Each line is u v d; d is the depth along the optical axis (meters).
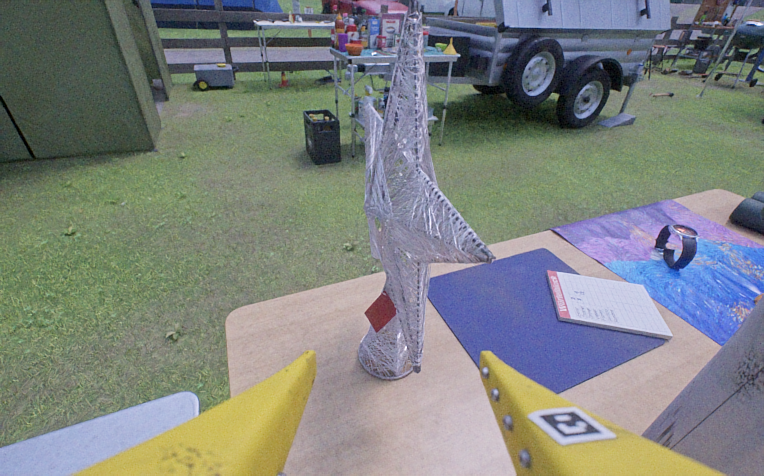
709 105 4.809
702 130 3.799
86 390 1.111
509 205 2.229
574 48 3.308
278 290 1.515
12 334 1.272
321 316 0.495
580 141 3.321
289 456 0.345
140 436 0.429
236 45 4.597
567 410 0.083
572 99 3.376
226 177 2.382
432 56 2.547
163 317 1.358
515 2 2.825
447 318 0.498
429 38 3.162
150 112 2.833
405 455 0.350
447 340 0.470
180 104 3.760
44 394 1.095
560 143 3.250
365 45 2.630
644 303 0.529
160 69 3.696
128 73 2.382
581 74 3.210
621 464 0.064
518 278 0.576
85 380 1.138
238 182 2.329
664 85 5.869
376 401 0.395
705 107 4.700
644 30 3.423
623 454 0.067
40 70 2.215
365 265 1.678
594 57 3.274
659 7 3.450
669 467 0.063
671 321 0.516
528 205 2.240
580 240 0.677
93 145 2.521
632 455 0.067
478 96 4.659
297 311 0.500
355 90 4.639
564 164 2.832
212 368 1.194
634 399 0.411
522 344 0.466
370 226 0.339
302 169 2.540
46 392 1.100
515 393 0.093
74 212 1.948
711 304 0.547
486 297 0.537
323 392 0.401
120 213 1.959
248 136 3.049
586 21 3.116
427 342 0.465
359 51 2.372
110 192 2.147
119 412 0.451
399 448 0.355
